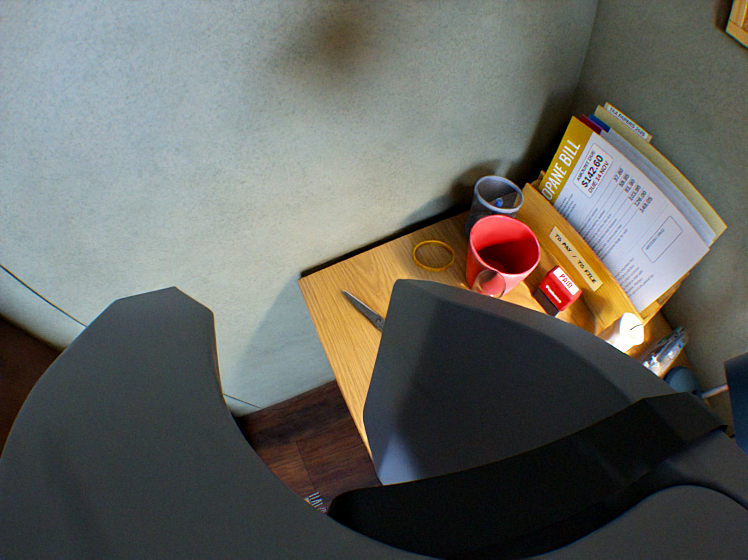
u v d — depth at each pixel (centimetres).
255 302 52.5
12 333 25.3
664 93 22.0
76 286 30.2
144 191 26.9
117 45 14.2
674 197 23.3
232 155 29.2
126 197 26.1
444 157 42.7
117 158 22.3
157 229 31.5
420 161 41.6
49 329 32.0
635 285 31.5
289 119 28.7
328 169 36.5
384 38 24.4
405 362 7.8
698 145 20.3
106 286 33.3
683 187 24.0
